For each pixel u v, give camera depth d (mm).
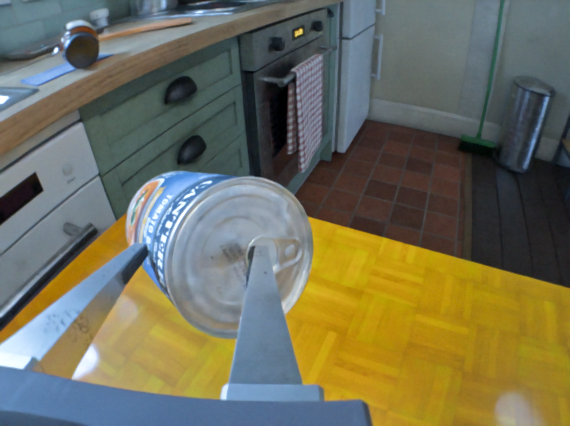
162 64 574
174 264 160
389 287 348
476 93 1983
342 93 1743
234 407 62
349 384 268
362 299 338
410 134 2230
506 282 341
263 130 1010
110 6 1007
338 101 1791
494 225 1504
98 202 553
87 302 122
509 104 1753
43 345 94
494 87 1910
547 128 1878
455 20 1783
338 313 326
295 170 1343
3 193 375
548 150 1937
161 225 173
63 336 102
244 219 180
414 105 2226
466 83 1977
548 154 1951
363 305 332
